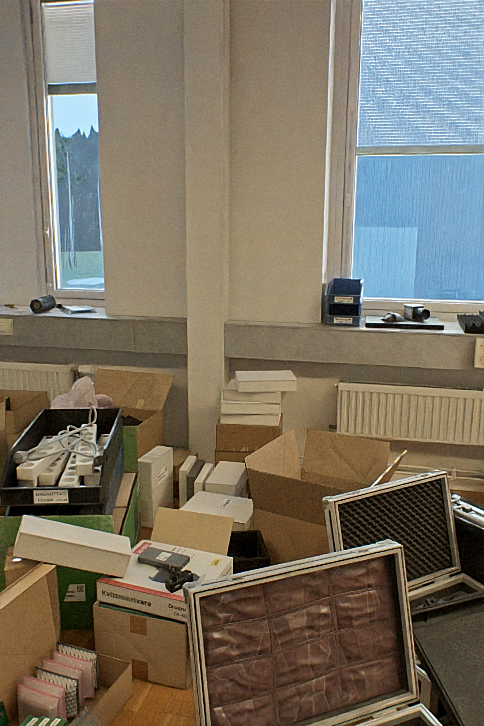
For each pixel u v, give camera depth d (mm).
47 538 1691
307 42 2742
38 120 3323
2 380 3305
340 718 1396
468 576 1974
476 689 1522
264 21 2763
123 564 1756
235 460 2785
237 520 2292
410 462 3017
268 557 2085
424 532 1974
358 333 2828
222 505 2409
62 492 1911
